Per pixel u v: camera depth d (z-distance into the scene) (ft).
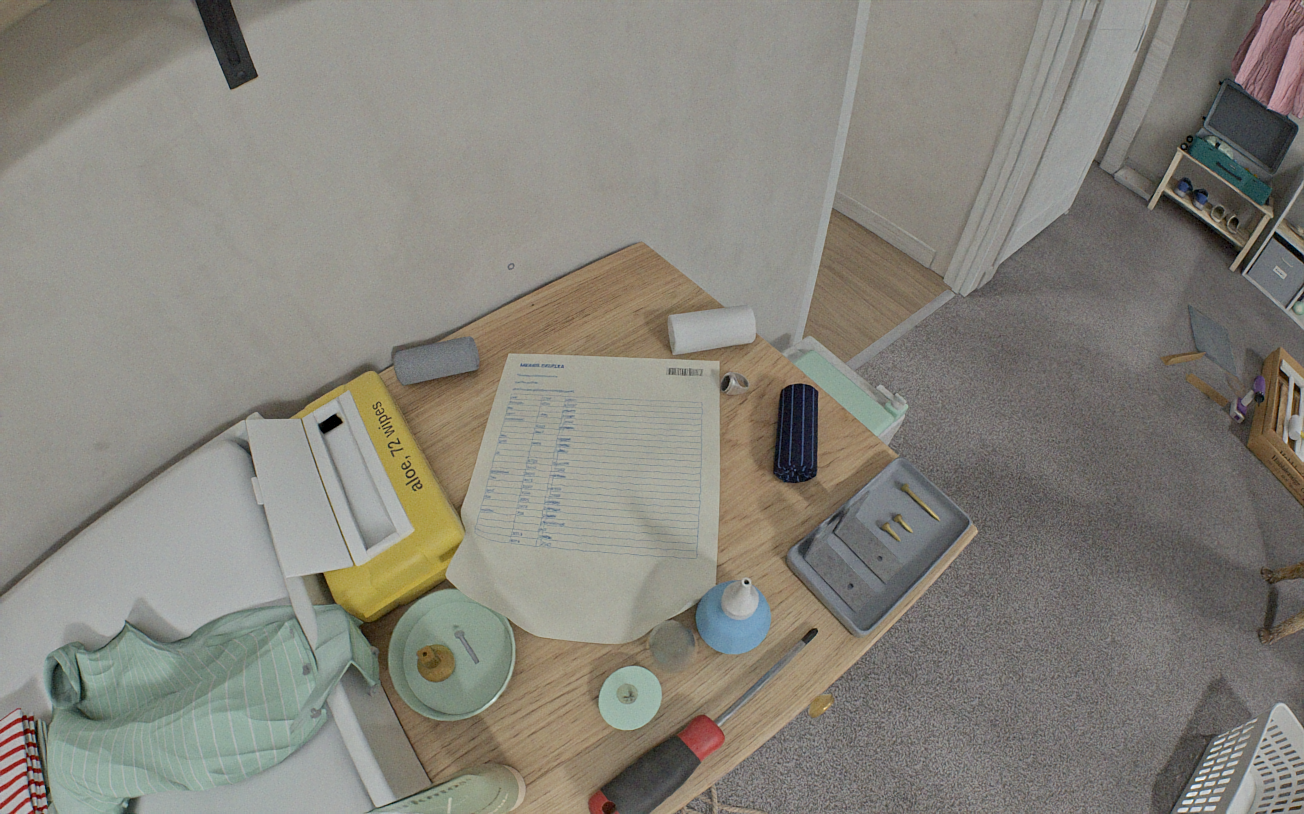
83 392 1.077
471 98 1.405
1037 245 6.972
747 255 2.811
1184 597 3.738
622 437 1.587
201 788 0.642
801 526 1.408
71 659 0.759
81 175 0.791
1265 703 2.908
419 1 1.113
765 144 2.312
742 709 1.131
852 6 1.993
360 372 1.788
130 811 0.675
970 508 4.498
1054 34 3.577
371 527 1.284
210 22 0.803
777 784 3.249
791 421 1.478
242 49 0.900
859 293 6.220
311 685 0.899
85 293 0.953
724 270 2.775
